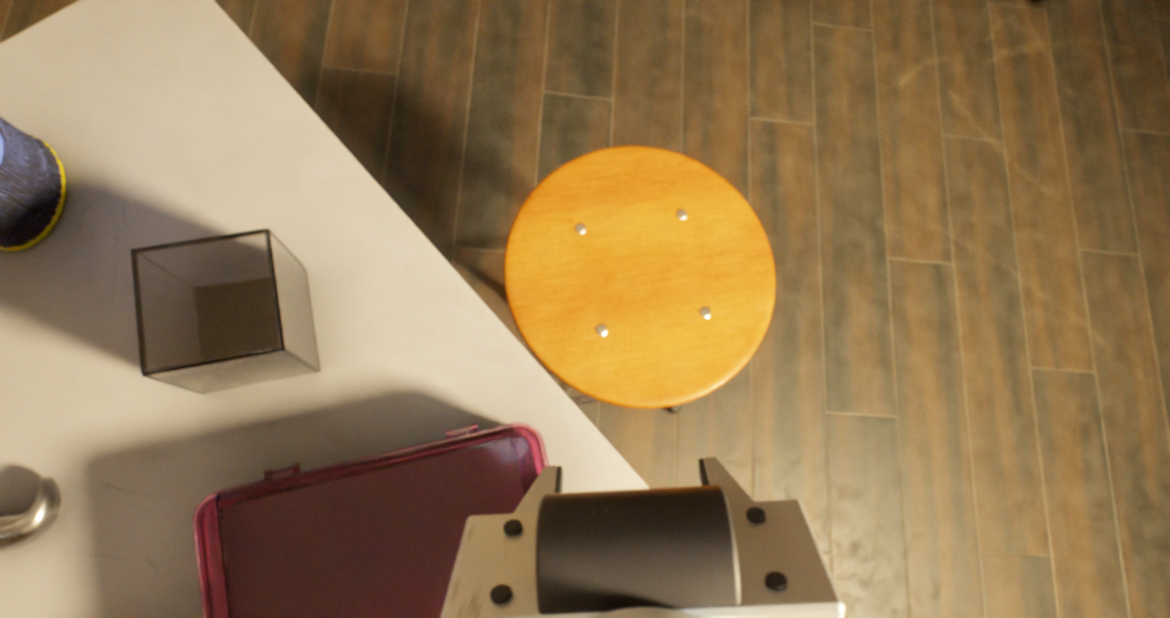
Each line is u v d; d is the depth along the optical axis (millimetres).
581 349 779
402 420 463
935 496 1325
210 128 496
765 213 1428
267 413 453
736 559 181
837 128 1501
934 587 1282
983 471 1349
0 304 449
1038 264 1480
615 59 1474
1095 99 1608
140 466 436
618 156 843
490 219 1350
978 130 1545
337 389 463
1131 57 1652
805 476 1303
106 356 450
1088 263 1496
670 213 835
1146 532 1360
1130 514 1366
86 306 456
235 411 451
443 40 1434
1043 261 1483
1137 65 1648
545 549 184
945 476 1337
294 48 1388
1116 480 1380
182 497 435
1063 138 1569
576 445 473
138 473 435
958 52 1592
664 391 778
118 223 471
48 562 417
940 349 1402
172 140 490
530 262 796
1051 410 1399
